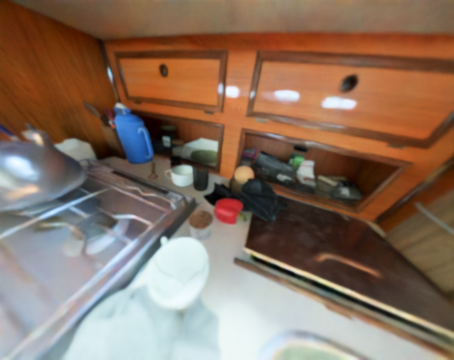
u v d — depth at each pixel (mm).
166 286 204
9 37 315
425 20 207
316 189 523
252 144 722
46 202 295
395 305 192
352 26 249
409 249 305
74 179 306
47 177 258
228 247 299
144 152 596
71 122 472
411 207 357
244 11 258
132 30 388
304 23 264
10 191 221
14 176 223
